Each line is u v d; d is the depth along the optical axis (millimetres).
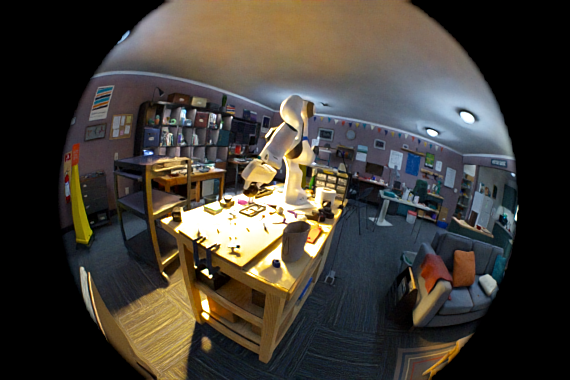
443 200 4231
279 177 6410
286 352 926
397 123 3898
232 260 577
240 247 663
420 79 1353
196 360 670
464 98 1035
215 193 3953
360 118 4705
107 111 1357
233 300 848
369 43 1111
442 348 574
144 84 1850
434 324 835
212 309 1025
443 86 1165
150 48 1026
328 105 4113
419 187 2890
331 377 695
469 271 916
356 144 5171
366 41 1094
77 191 834
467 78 624
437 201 3999
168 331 808
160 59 1466
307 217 1083
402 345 867
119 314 642
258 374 701
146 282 1172
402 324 1121
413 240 3033
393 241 2929
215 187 3905
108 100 1271
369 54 1328
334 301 1504
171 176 2090
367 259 2295
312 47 1498
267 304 641
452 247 1208
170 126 2594
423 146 4272
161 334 746
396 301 1207
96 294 205
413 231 3522
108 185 1808
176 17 627
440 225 4004
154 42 929
